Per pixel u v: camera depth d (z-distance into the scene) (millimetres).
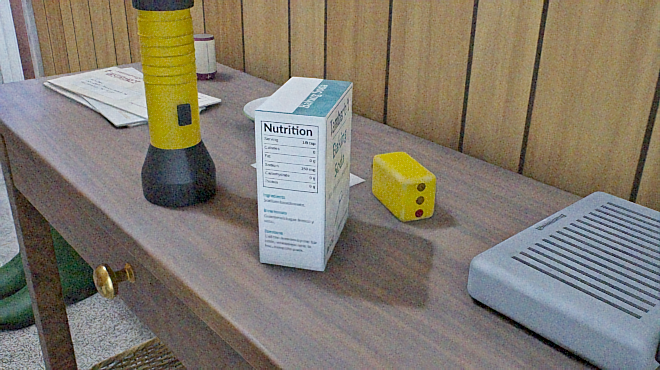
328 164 431
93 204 554
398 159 548
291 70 884
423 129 722
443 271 460
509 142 637
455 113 680
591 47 546
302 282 444
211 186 560
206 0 1008
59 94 838
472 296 422
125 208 542
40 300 963
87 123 737
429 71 693
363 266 464
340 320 405
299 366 365
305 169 426
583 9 543
